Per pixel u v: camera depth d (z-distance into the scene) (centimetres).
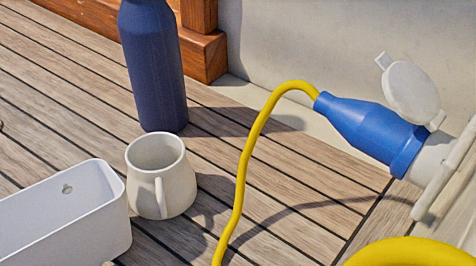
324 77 75.7
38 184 52.1
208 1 79.4
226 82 87.9
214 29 84.8
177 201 60.2
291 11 72.6
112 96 83.3
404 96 40.3
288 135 74.7
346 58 70.9
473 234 20.1
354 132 45.2
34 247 46.4
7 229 52.7
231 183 66.6
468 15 56.6
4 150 72.5
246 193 65.1
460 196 39.7
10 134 75.4
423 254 17.0
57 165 69.8
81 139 74.3
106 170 55.2
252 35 81.0
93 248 52.6
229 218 61.7
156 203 59.3
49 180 52.7
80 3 99.1
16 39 98.5
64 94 83.7
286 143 73.2
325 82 76.2
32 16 106.5
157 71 65.8
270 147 72.5
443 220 42.1
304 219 61.5
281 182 66.7
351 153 72.4
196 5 80.1
